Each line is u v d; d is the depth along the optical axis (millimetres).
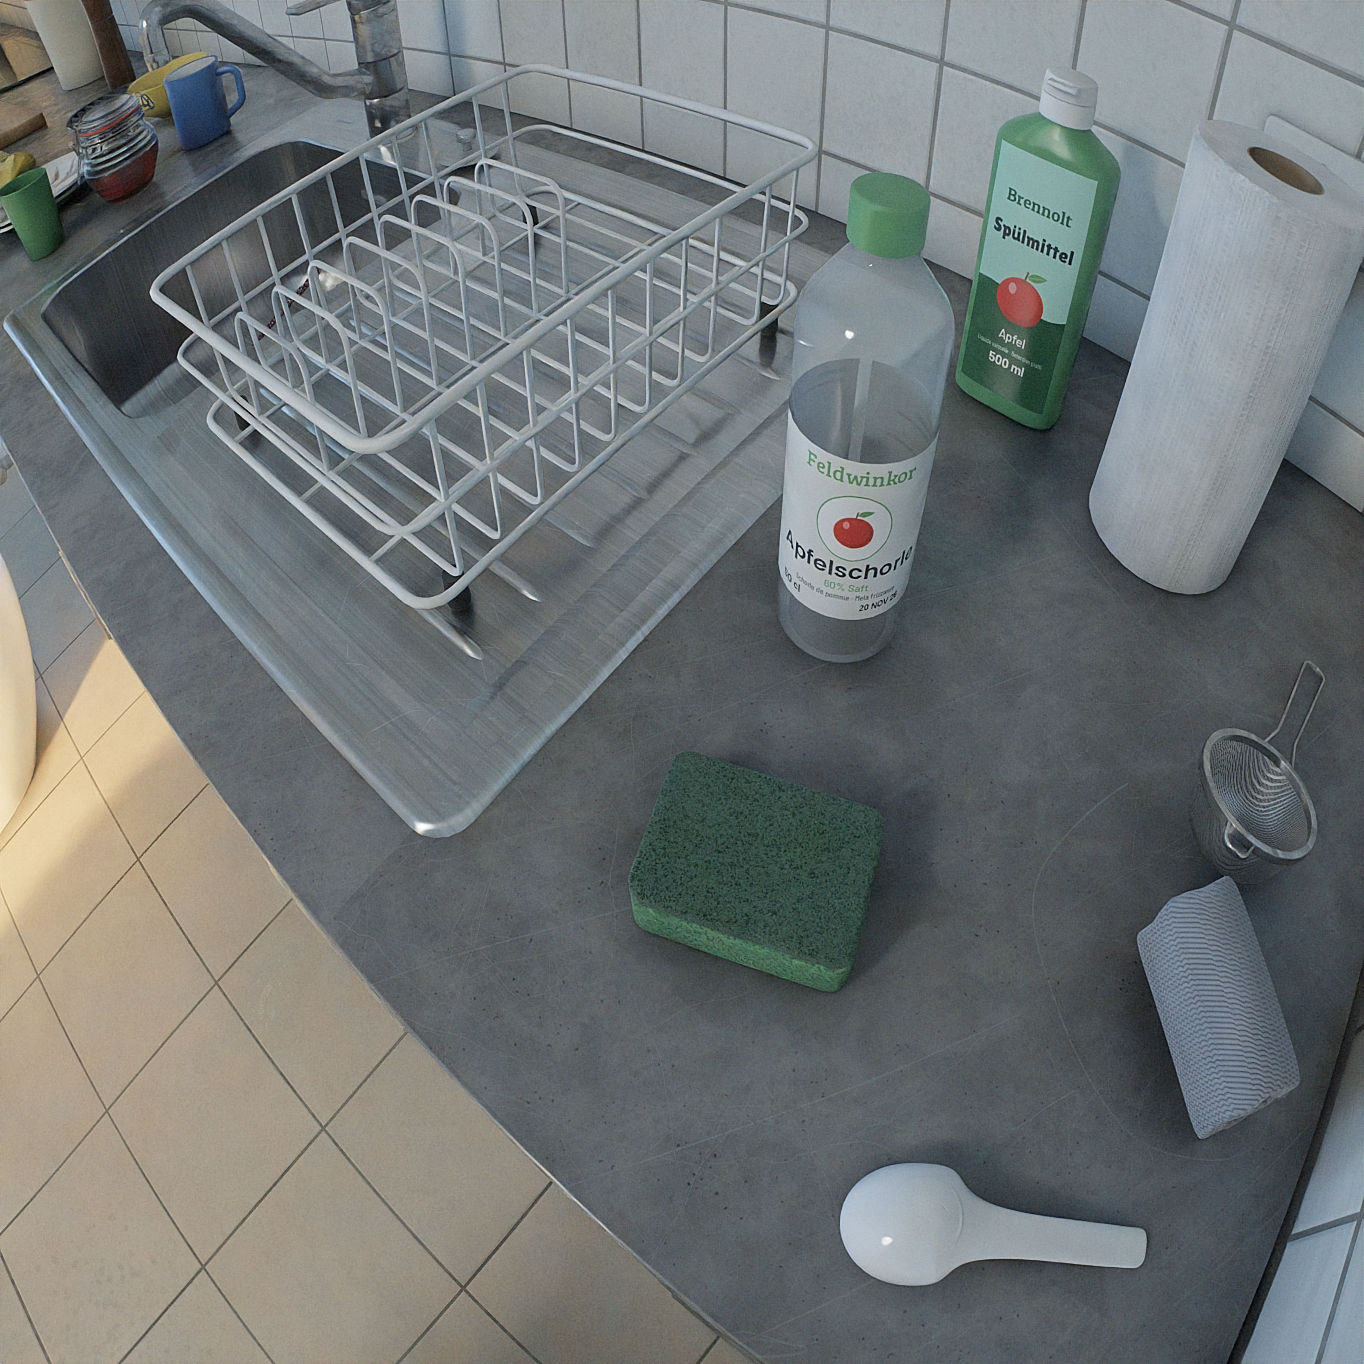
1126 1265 285
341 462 547
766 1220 308
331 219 929
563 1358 988
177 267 475
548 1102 333
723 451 546
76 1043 1174
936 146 603
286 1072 1190
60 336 749
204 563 490
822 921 342
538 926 375
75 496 539
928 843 396
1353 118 382
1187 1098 305
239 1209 1064
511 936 372
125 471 544
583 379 546
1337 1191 267
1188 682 444
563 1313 1024
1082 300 481
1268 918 368
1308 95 393
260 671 450
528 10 755
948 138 592
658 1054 345
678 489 527
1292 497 531
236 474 546
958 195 618
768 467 527
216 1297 983
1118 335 598
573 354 435
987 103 554
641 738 427
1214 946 307
